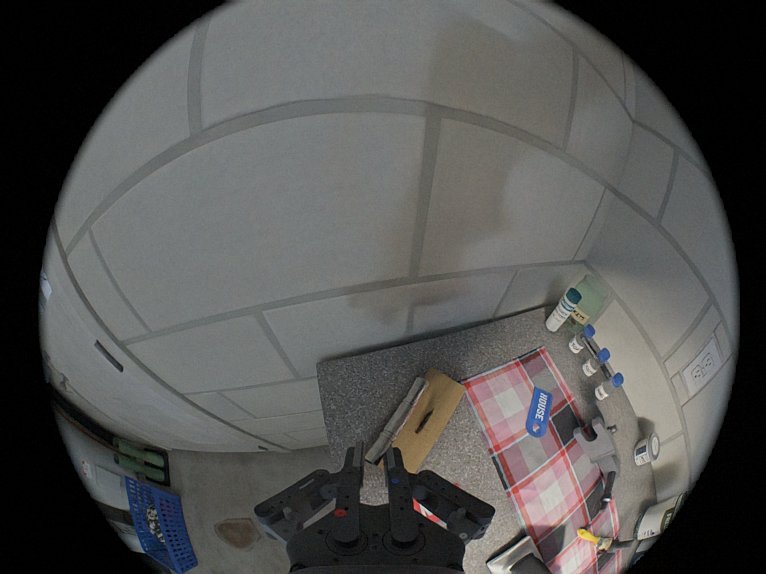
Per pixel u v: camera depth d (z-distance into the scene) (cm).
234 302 21.7
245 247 17.7
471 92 11.6
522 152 17.2
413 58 8.7
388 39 6.9
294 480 81.6
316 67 8.0
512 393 30.0
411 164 16.8
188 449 73.1
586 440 20.5
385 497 20.3
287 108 10.2
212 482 67.8
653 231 17.4
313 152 13.7
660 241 16.2
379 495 20.4
